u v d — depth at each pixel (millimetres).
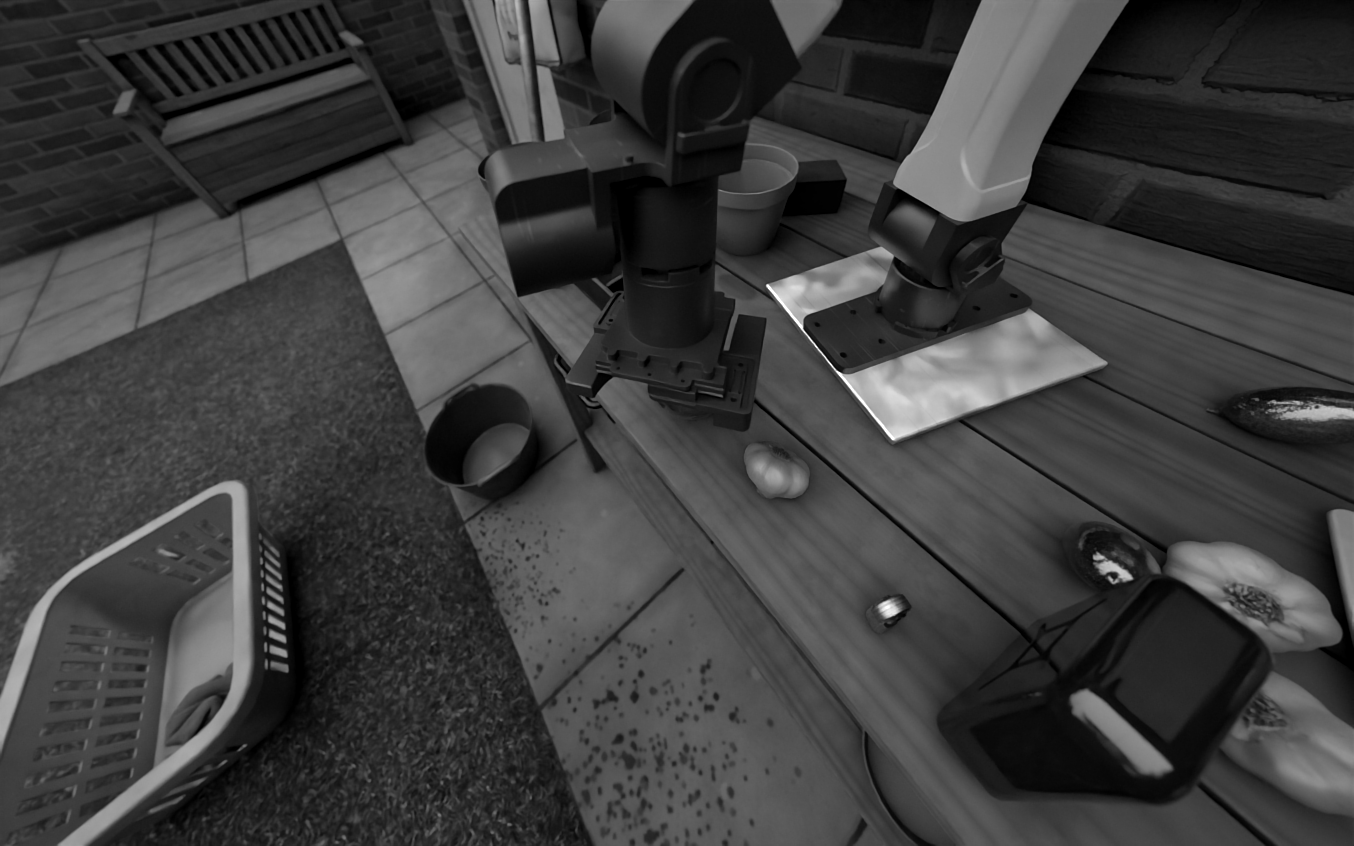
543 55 1102
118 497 1459
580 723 912
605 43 200
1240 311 410
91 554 1340
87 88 2531
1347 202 397
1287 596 254
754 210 493
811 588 310
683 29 163
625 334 288
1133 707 168
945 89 296
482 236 674
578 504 1212
